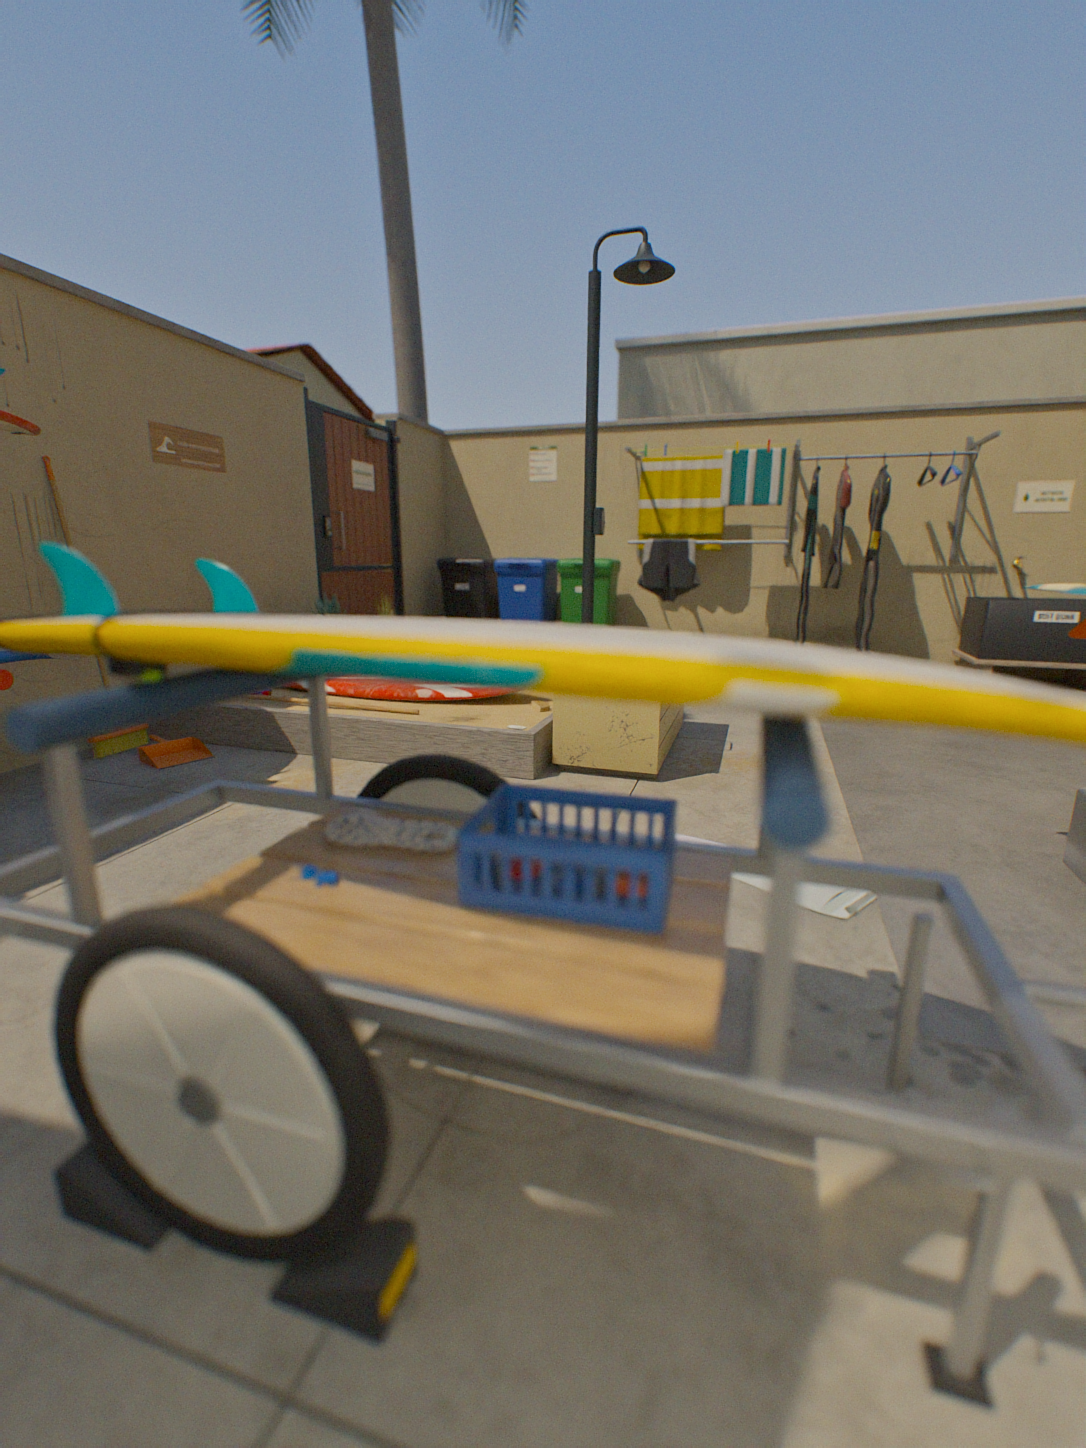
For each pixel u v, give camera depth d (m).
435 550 6.324
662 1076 0.682
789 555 5.600
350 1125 0.736
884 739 3.402
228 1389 0.739
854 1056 1.240
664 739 2.850
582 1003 0.776
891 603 5.449
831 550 5.261
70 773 0.872
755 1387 0.744
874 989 1.434
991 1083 1.179
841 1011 1.363
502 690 0.720
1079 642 4.591
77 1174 0.906
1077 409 4.802
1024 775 2.850
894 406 5.114
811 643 5.704
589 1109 1.117
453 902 1.001
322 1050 0.725
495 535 6.340
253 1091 0.782
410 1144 1.048
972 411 4.993
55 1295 0.839
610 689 0.654
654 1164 1.017
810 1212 0.944
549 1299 0.831
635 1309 0.821
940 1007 1.371
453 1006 0.762
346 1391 0.738
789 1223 0.928
